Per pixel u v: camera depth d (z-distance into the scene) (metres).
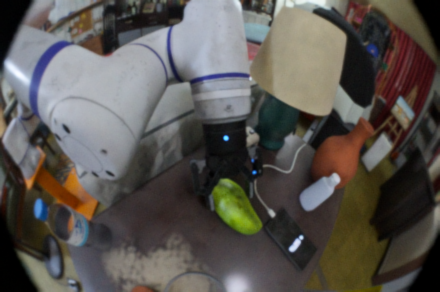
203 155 0.401
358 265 0.544
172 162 0.403
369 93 0.738
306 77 0.221
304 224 0.300
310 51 0.195
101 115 0.077
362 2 1.059
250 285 0.204
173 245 0.243
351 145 0.266
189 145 0.416
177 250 0.238
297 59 0.214
